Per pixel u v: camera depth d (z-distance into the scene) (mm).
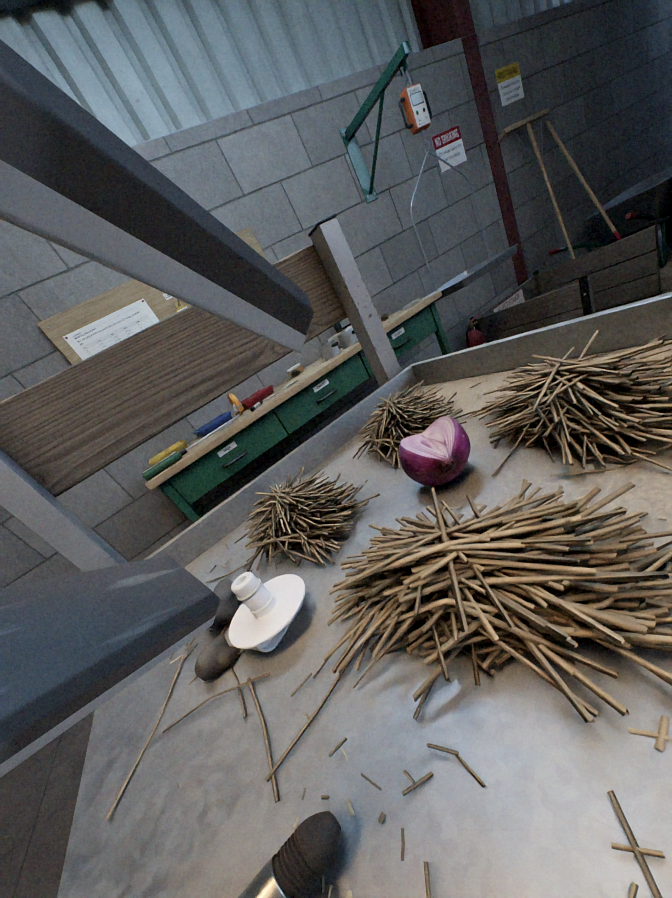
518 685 171
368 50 2359
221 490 2111
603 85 3129
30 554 1705
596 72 3052
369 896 137
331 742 195
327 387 1684
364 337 661
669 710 137
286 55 2093
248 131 1824
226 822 188
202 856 180
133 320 1718
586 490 253
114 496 1836
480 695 176
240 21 1950
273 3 2039
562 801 132
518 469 313
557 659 150
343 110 2044
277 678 254
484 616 168
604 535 179
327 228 572
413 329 1873
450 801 148
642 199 2816
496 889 122
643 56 3334
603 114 3204
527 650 167
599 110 3166
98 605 63
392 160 2257
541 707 159
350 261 603
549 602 159
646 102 3496
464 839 137
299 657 260
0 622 53
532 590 163
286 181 1963
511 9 2831
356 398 2463
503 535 183
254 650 293
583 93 3021
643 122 3535
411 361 2644
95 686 53
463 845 135
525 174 2862
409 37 2479
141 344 507
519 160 2801
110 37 1704
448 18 2376
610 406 253
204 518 538
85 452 498
